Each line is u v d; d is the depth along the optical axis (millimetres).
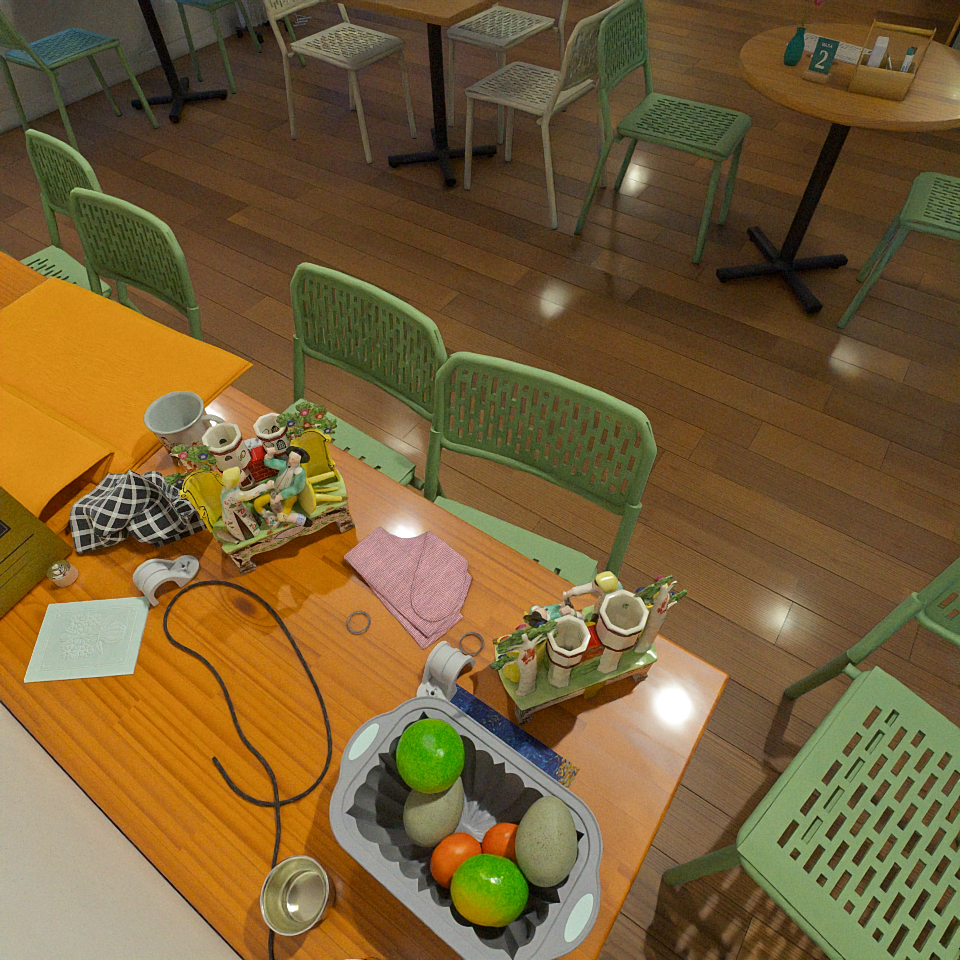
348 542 885
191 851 657
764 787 1359
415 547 869
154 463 979
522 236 2651
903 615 1011
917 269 2468
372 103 3481
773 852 903
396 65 3805
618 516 1792
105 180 3033
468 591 835
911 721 1007
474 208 2792
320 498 828
